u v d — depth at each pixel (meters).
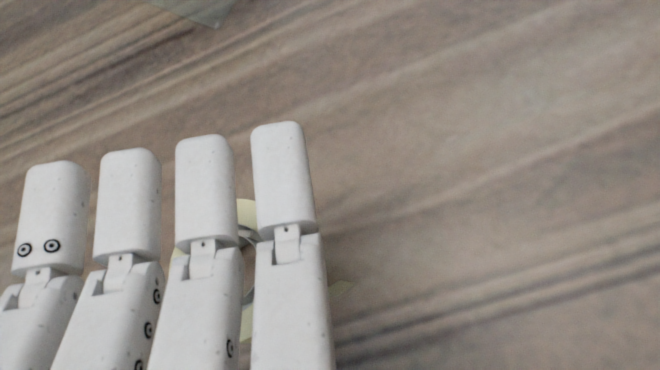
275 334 0.088
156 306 0.109
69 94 0.269
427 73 0.195
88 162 0.248
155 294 0.109
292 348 0.085
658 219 0.151
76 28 0.284
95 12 0.282
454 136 0.183
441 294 0.168
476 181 0.175
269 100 0.219
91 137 0.252
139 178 0.117
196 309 0.095
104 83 0.261
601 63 0.172
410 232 0.178
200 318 0.093
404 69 0.199
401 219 0.181
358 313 0.176
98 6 0.282
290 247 0.107
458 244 0.171
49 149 0.261
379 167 0.190
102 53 0.269
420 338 0.166
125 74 0.257
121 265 0.110
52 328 0.102
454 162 0.180
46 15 0.298
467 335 0.161
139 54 0.258
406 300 0.171
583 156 0.165
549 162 0.168
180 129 0.232
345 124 0.201
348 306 0.178
